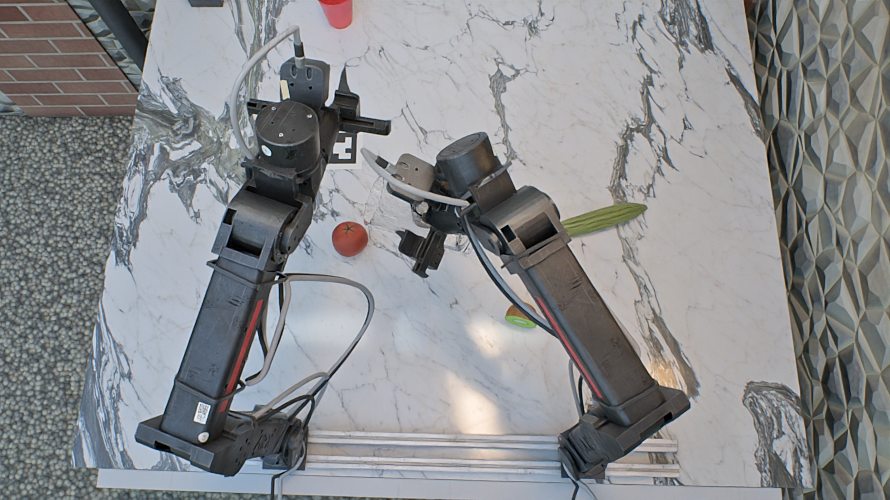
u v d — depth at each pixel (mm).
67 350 2099
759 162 1283
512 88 1345
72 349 2100
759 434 1125
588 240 1240
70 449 2003
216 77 1367
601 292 1208
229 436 723
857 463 1118
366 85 1354
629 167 1285
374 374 1170
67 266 2188
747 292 1203
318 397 1003
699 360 1166
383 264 1233
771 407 1138
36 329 2123
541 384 1159
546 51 1371
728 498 1097
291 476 1122
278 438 949
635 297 1204
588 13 1398
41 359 2092
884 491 1047
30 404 2048
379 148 1309
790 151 1344
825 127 1217
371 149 1308
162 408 1159
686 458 1115
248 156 695
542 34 1384
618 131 1310
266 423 807
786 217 1360
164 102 1351
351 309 1208
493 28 1391
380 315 1203
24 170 2302
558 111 1326
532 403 1149
